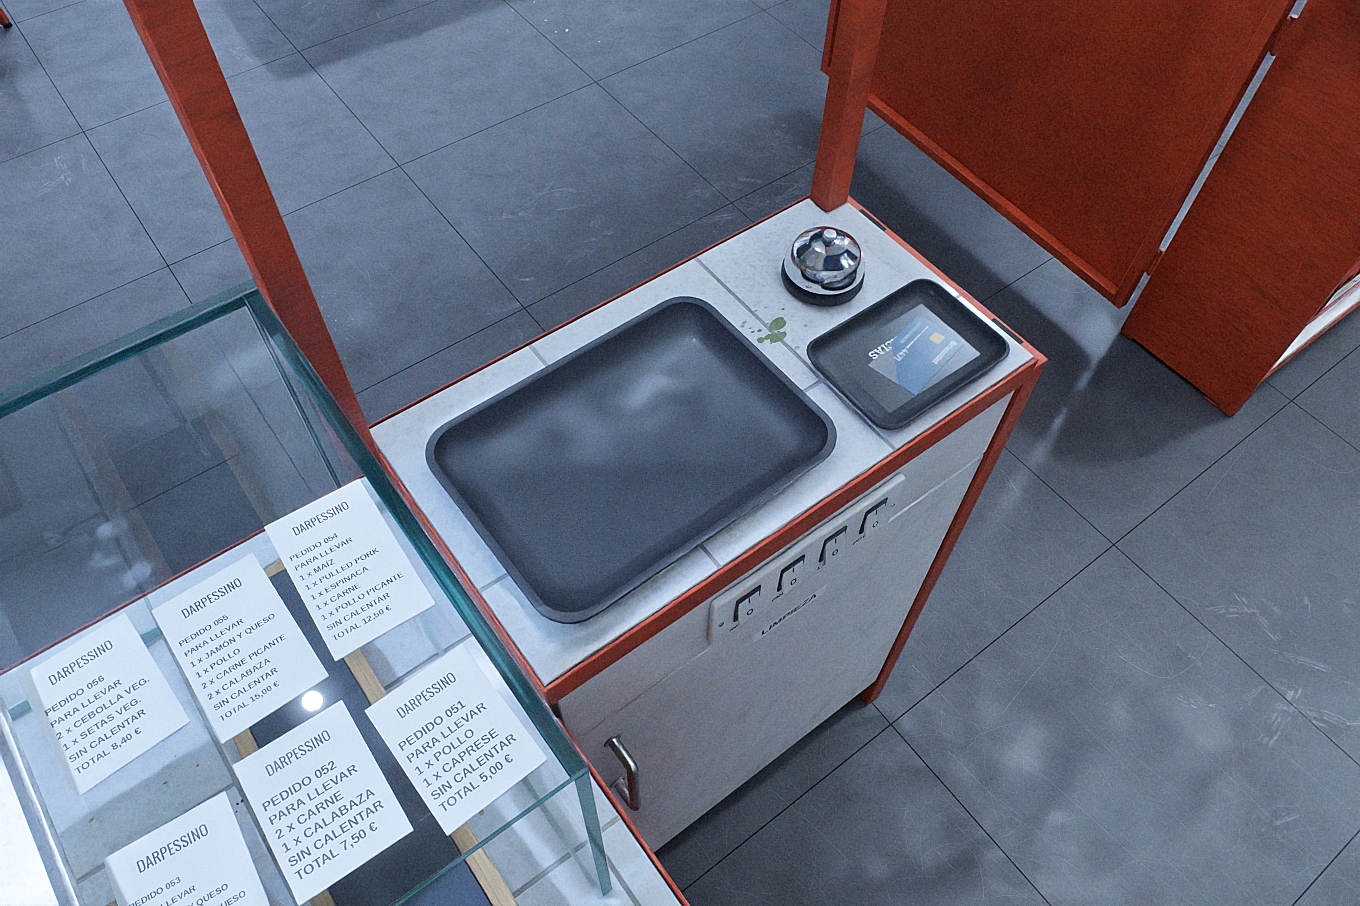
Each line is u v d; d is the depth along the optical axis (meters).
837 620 1.195
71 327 2.193
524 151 2.556
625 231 2.397
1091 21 1.912
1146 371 2.183
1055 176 2.167
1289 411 2.128
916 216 2.448
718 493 0.856
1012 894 1.570
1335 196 1.701
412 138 2.577
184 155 2.523
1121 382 2.164
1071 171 2.124
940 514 1.152
